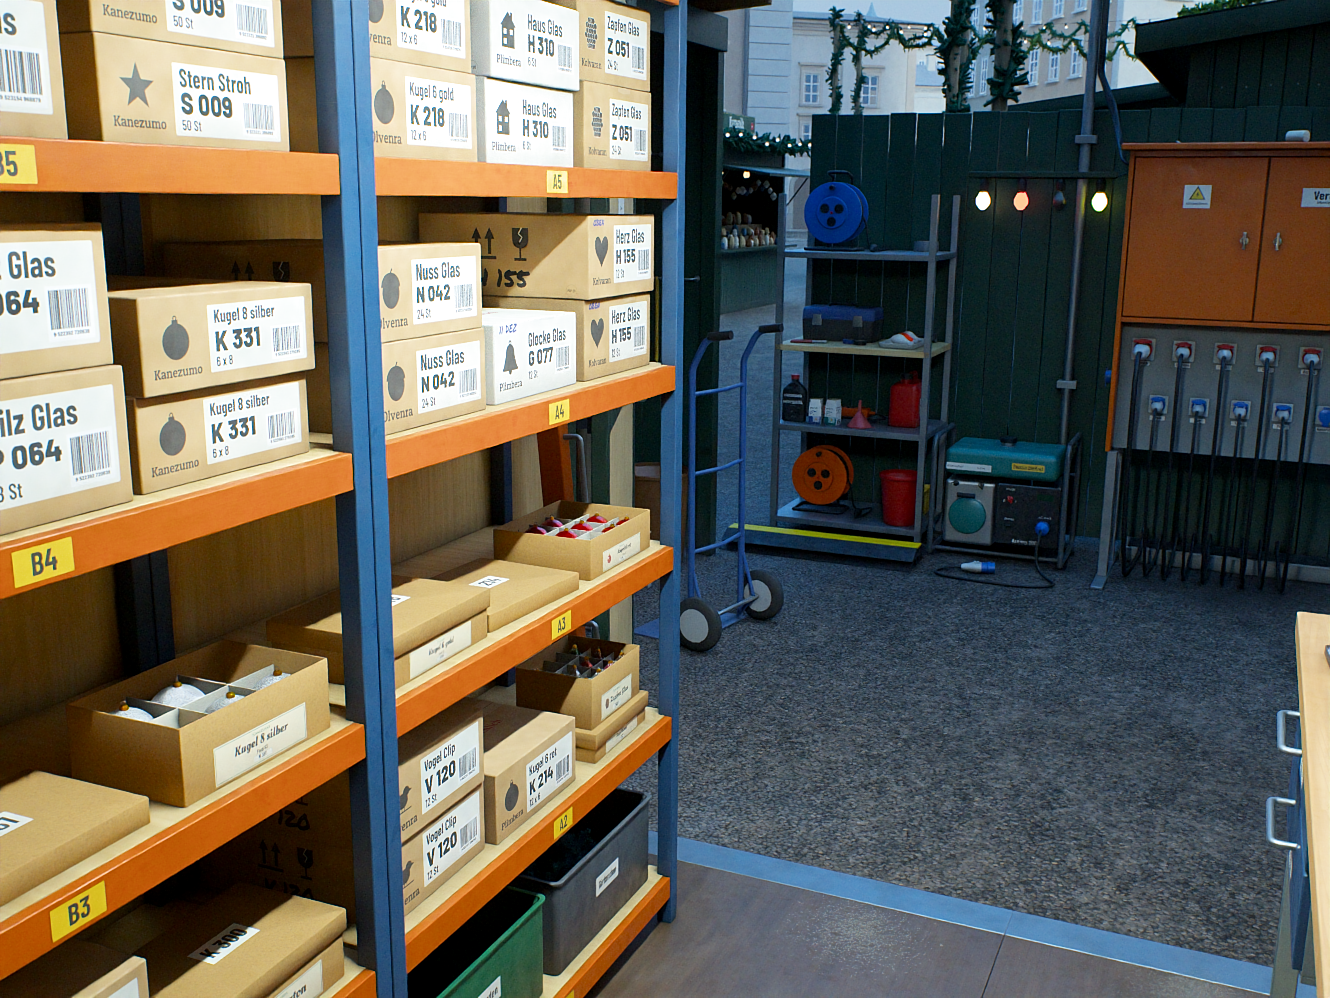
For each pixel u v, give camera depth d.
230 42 1.510
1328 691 1.902
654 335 5.893
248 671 1.828
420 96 1.852
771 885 3.101
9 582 1.254
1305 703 1.856
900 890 3.084
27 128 1.279
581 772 2.545
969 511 5.922
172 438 1.493
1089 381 6.082
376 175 1.706
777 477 6.310
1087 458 6.155
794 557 5.956
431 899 2.079
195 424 1.524
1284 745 1.932
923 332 6.353
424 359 1.908
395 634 1.914
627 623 4.236
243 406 1.595
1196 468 5.967
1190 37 5.613
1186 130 5.706
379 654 1.816
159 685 1.735
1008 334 6.190
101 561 1.354
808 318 6.426
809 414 6.224
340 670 1.939
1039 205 6.017
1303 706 1.852
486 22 1.982
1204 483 5.966
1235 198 5.173
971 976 2.744
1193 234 5.261
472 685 2.053
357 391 1.712
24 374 1.299
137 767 1.567
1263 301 5.206
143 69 1.396
